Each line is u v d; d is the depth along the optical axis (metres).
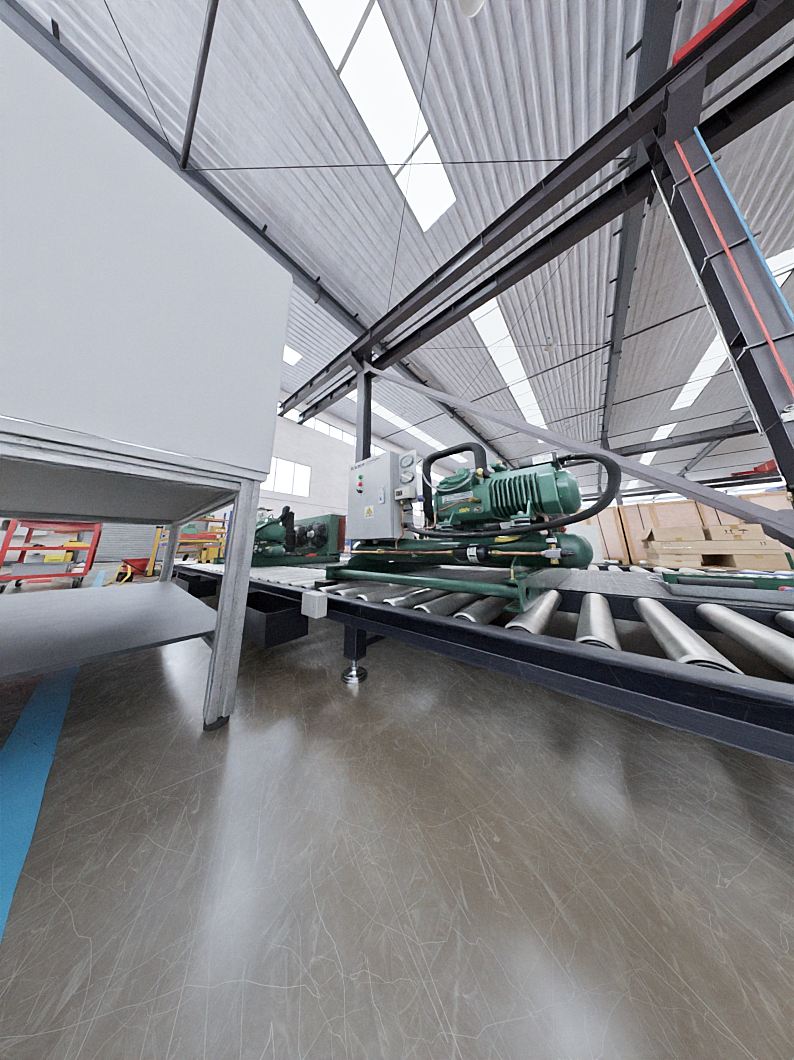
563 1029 0.169
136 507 0.931
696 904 0.227
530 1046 0.163
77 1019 0.174
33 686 0.605
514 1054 0.161
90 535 6.602
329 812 0.309
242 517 0.545
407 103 4.278
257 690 0.577
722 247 3.103
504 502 0.688
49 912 0.226
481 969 0.193
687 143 3.512
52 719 0.485
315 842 0.278
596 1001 0.179
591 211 4.853
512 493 0.678
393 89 4.143
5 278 0.347
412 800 0.323
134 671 0.674
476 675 0.633
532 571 0.679
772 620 0.527
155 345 0.464
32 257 0.369
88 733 0.447
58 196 0.400
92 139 0.444
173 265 0.509
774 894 0.233
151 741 0.427
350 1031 0.169
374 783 0.346
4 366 0.335
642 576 1.084
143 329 0.455
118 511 1.023
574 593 0.755
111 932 0.214
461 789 0.336
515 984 0.186
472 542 0.796
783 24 2.945
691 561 2.615
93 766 0.379
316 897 0.234
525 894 0.234
